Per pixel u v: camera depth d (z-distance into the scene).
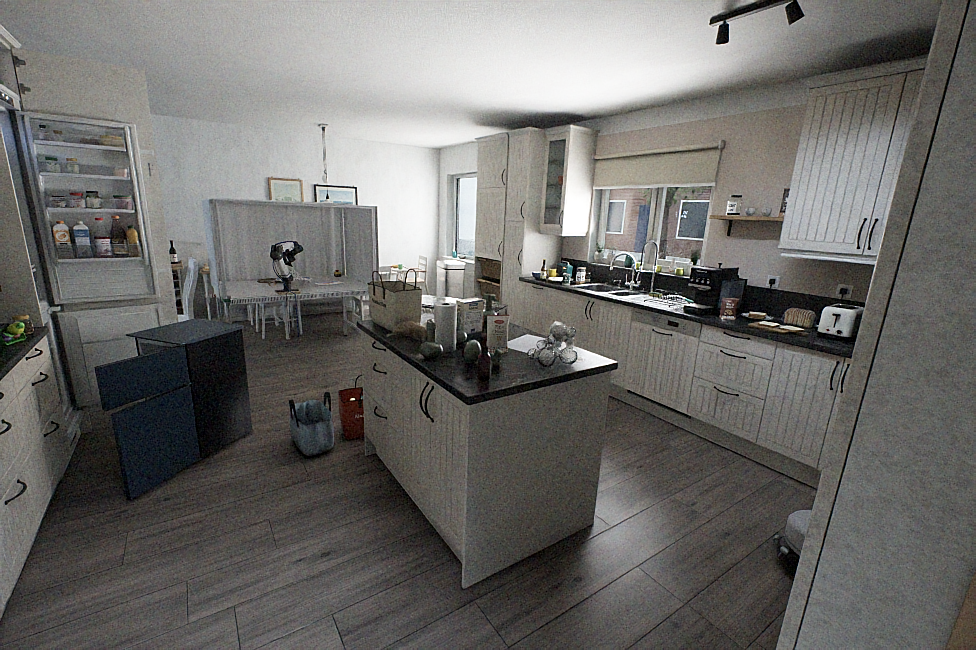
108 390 2.244
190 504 2.367
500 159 4.893
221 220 4.585
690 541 2.236
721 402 3.096
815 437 2.636
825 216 2.662
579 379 2.011
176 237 5.505
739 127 3.359
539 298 4.598
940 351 0.442
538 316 4.643
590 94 3.603
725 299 3.120
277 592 1.850
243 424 3.056
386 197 6.866
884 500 0.492
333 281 4.916
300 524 2.251
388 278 5.849
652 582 1.975
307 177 6.179
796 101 3.036
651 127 3.974
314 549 2.091
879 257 0.474
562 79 3.234
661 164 3.914
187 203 5.489
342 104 4.287
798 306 3.147
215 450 2.860
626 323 3.705
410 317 2.488
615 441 3.209
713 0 1.987
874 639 0.513
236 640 1.640
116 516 2.255
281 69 3.248
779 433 2.801
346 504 2.417
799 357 2.662
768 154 3.214
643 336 3.578
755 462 2.997
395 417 2.364
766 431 2.866
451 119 4.797
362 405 3.048
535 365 2.020
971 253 0.417
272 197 5.985
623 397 3.906
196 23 2.463
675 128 3.786
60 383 2.834
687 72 2.972
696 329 3.192
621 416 3.616
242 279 4.808
